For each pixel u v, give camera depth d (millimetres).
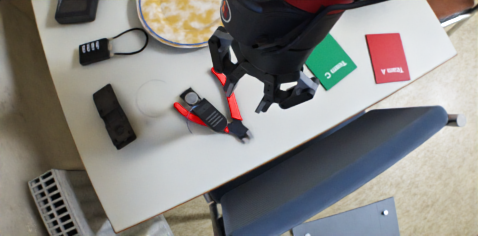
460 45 1358
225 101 564
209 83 569
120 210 535
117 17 591
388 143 461
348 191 450
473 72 1336
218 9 586
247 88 567
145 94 567
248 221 455
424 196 1249
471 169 1263
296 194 462
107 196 539
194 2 588
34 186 550
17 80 738
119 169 546
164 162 548
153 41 582
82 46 567
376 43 577
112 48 581
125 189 541
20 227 499
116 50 580
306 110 561
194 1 589
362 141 529
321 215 1245
